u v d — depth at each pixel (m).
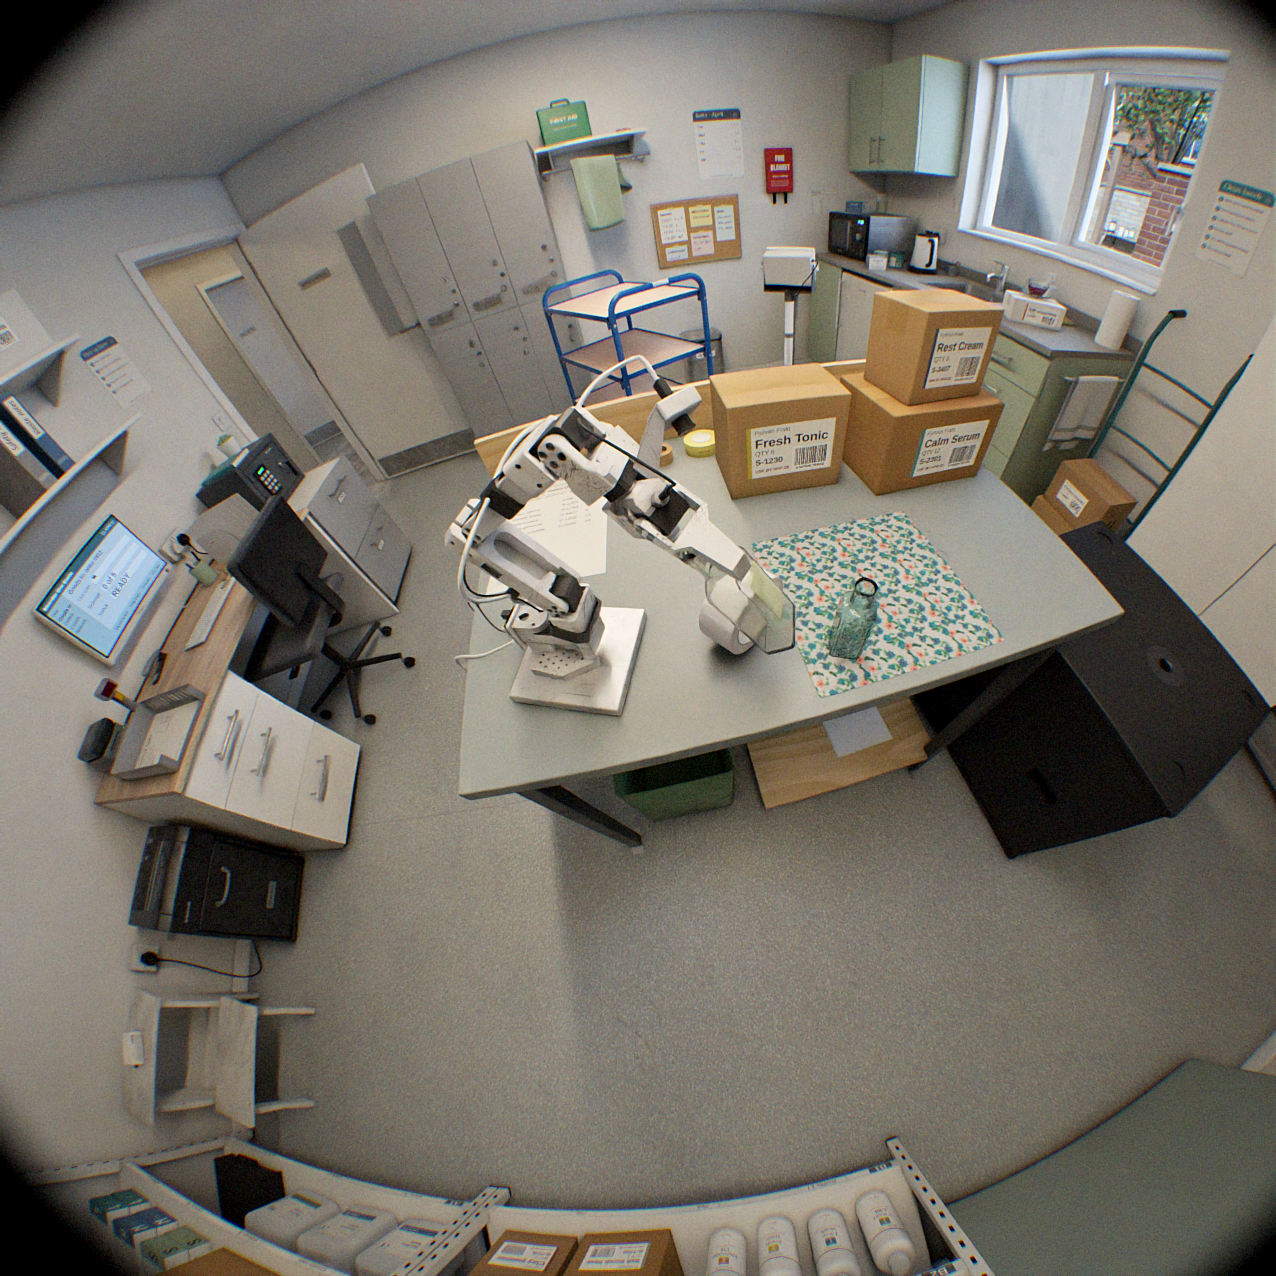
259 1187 0.413
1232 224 0.476
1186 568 0.898
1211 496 0.758
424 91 1.158
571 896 1.141
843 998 0.882
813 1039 0.831
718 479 0.748
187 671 0.934
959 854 1.043
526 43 1.087
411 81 1.091
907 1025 0.806
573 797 0.729
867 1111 0.690
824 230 2.189
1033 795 0.869
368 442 2.650
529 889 1.163
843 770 1.105
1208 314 0.716
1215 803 0.876
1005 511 0.614
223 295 2.418
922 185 1.670
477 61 1.106
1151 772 0.535
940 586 0.541
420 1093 0.790
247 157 1.050
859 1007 0.860
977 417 0.565
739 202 2.010
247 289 2.500
